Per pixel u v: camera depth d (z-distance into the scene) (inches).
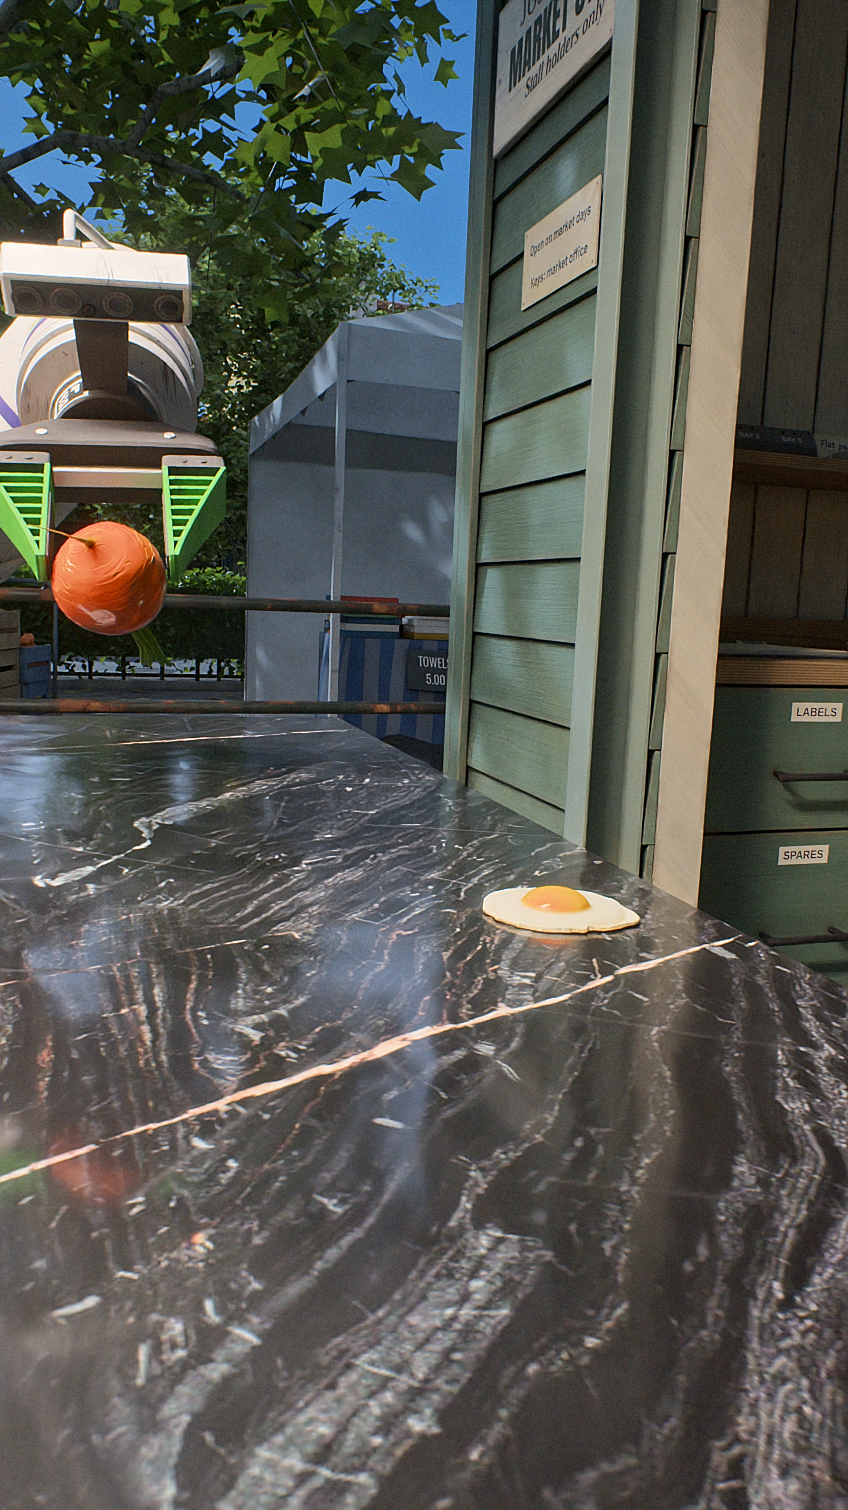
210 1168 9.94
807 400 81.73
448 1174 10.01
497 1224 9.24
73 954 15.54
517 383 69.02
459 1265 8.65
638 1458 6.76
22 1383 7.17
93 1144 10.28
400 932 17.21
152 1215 9.16
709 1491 6.53
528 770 67.61
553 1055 12.76
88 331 21.20
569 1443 6.86
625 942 17.19
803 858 63.69
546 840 24.39
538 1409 7.14
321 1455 6.68
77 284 20.27
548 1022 13.76
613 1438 6.92
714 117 49.28
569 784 54.07
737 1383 7.46
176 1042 12.67
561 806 62.84
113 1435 6.77
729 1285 8.54
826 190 79.58
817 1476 6.68
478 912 18.50
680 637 52.78
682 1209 9.60
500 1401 7.19
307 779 31.09
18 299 20.29
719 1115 11.42
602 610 53.32
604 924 17.81
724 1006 14.58
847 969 66.05
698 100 48.95
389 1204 9.48
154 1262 8.52
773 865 63.08
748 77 49.53
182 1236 8.88
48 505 19.47
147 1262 8.52
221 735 39.77
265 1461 6.61
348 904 18.65
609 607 53.42
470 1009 14.09
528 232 66.62
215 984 14.59
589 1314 8.12
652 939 17.41
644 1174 10.16
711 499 52.19
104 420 21.79
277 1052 12.52
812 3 76.98
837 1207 9.74
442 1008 14.08
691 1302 8.31
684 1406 7.22
